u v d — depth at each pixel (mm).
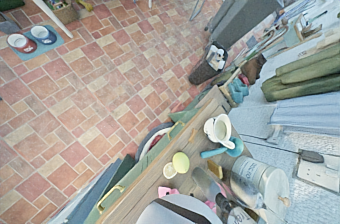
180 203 55
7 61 723
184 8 1491
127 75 1073
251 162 314
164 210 50
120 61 1060
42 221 704
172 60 1305
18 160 694
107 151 929
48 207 728
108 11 1063
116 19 1089
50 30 849
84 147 865
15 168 683
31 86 767
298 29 984
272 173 252
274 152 431
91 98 925
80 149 852
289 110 453
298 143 390
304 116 379
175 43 1353
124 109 1027
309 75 455
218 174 256
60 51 866
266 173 258
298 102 449
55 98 821
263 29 2458
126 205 214
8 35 738
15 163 686
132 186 233
